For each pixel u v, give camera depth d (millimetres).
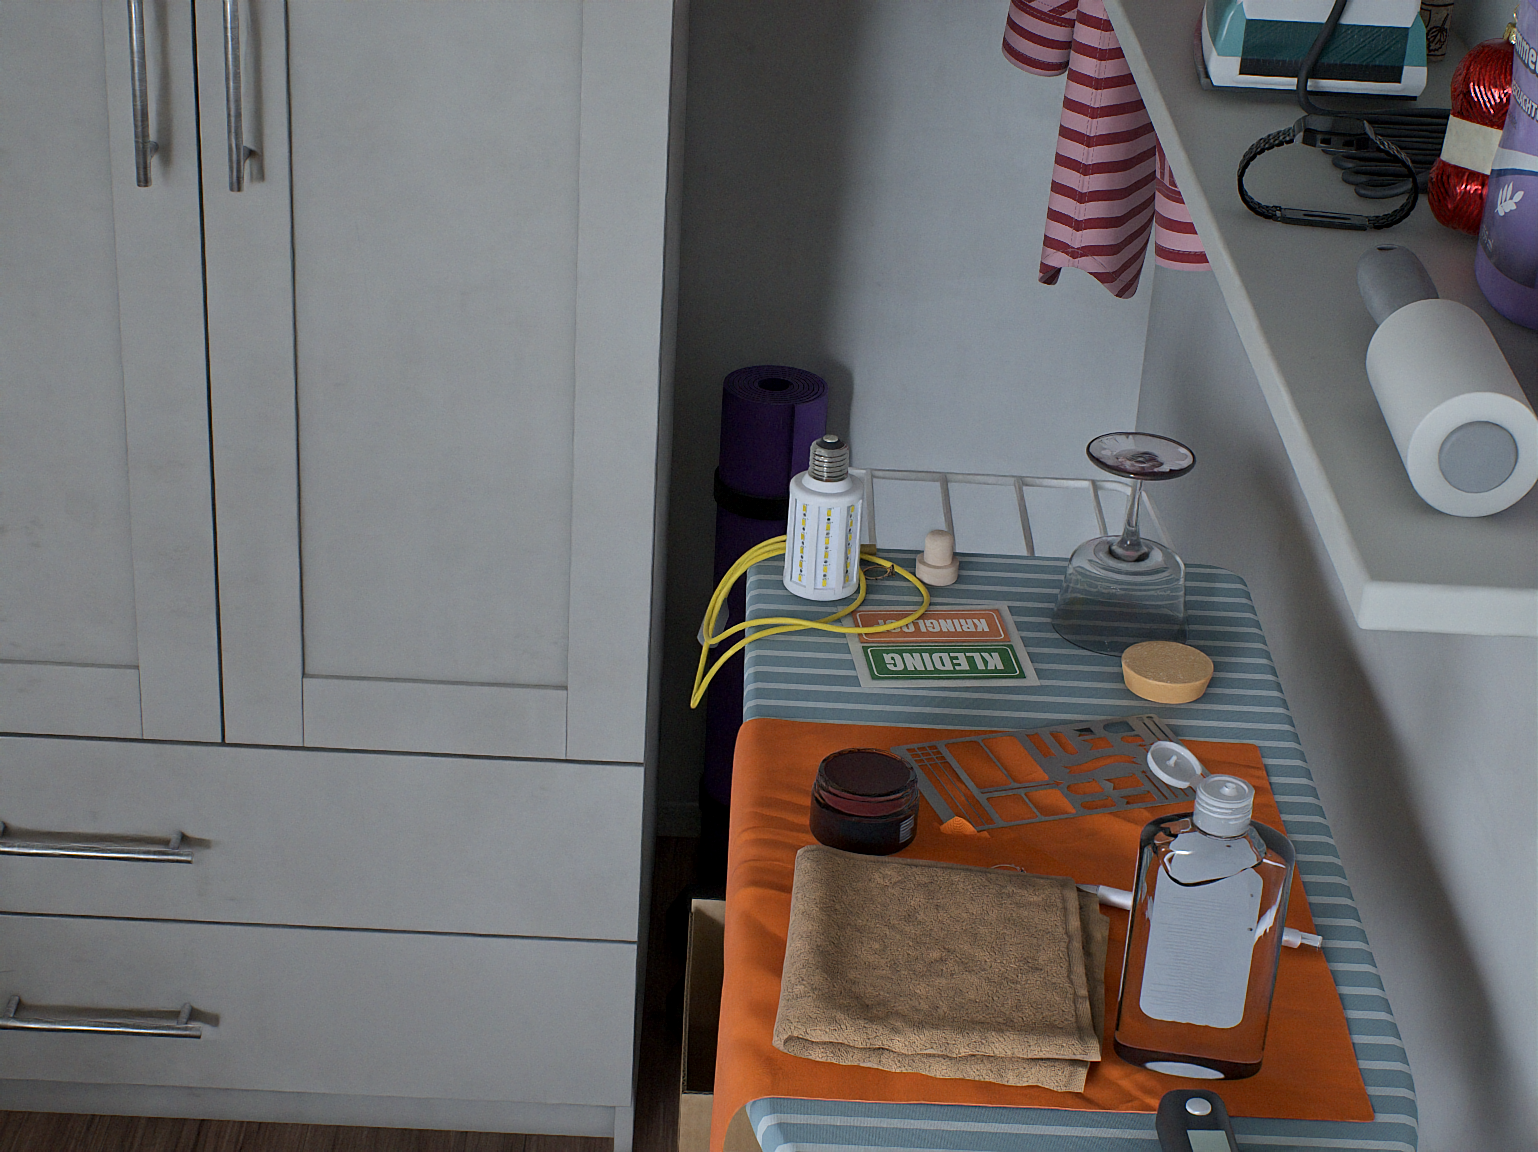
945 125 2811
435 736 2429
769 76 2789
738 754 1666
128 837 2477
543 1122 2673
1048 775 1644
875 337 2915
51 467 2322
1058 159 2062
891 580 1875
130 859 2436
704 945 2340
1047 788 1630
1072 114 2038
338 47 2160
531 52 2161
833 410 2953
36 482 2329
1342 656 1936
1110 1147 1331
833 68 2785
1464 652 1623
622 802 2458
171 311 2251
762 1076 1366
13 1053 2584
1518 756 1505
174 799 2459
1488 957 1543
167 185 2202
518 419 2301
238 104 2129
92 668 2400
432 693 2410
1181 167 1443
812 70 2786
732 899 1527
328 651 2400
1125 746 1681
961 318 2905
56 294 2253
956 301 2897
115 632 2393
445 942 2526
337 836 2475
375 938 2524
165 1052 2583
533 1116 2670
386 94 2176
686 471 2986
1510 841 1512
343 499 2335
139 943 2528
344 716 2420
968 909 1481
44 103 2181
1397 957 1743
